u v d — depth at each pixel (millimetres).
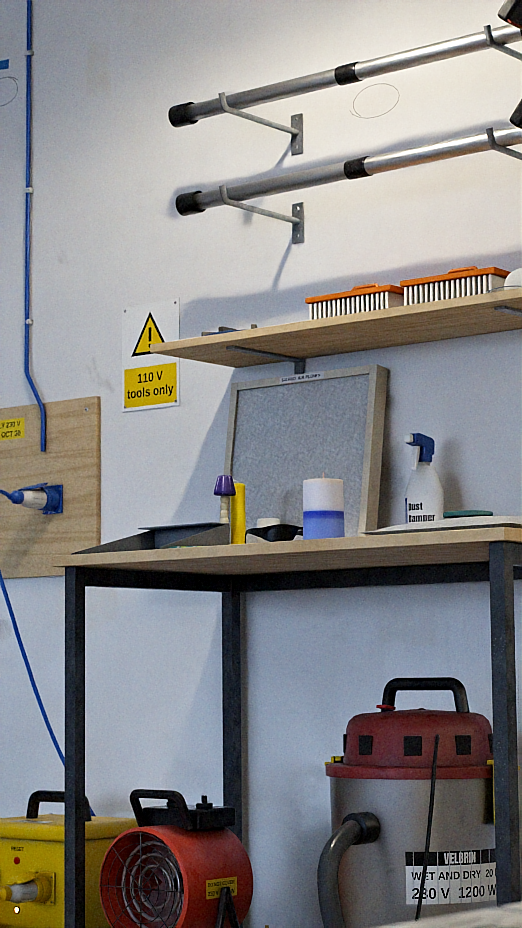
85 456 4652
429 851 3428
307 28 4346
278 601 4271
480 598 3943
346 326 3882
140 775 4486
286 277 4328
